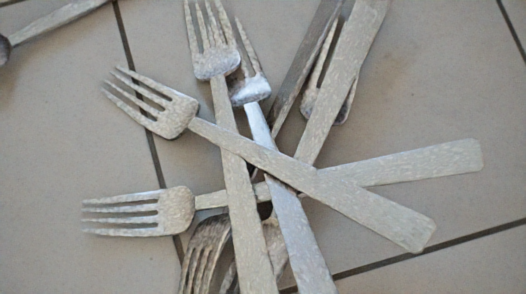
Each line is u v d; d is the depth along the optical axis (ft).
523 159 1.643
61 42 1.774
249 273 1.479
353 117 1.688
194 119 1.648
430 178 1.511
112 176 1.661
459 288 1.555
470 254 1.578
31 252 1.610
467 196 1.620
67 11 1.775
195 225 1.618
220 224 1.557
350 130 1.678
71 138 1.694
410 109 1.690
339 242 1.596
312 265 1.451
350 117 1.688
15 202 1.648
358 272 1.576
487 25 1.754
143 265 1.594
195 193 1.642
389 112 1.689
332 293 1.418
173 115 1.686
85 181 1.659
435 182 1.632
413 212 1.444
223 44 1.751
